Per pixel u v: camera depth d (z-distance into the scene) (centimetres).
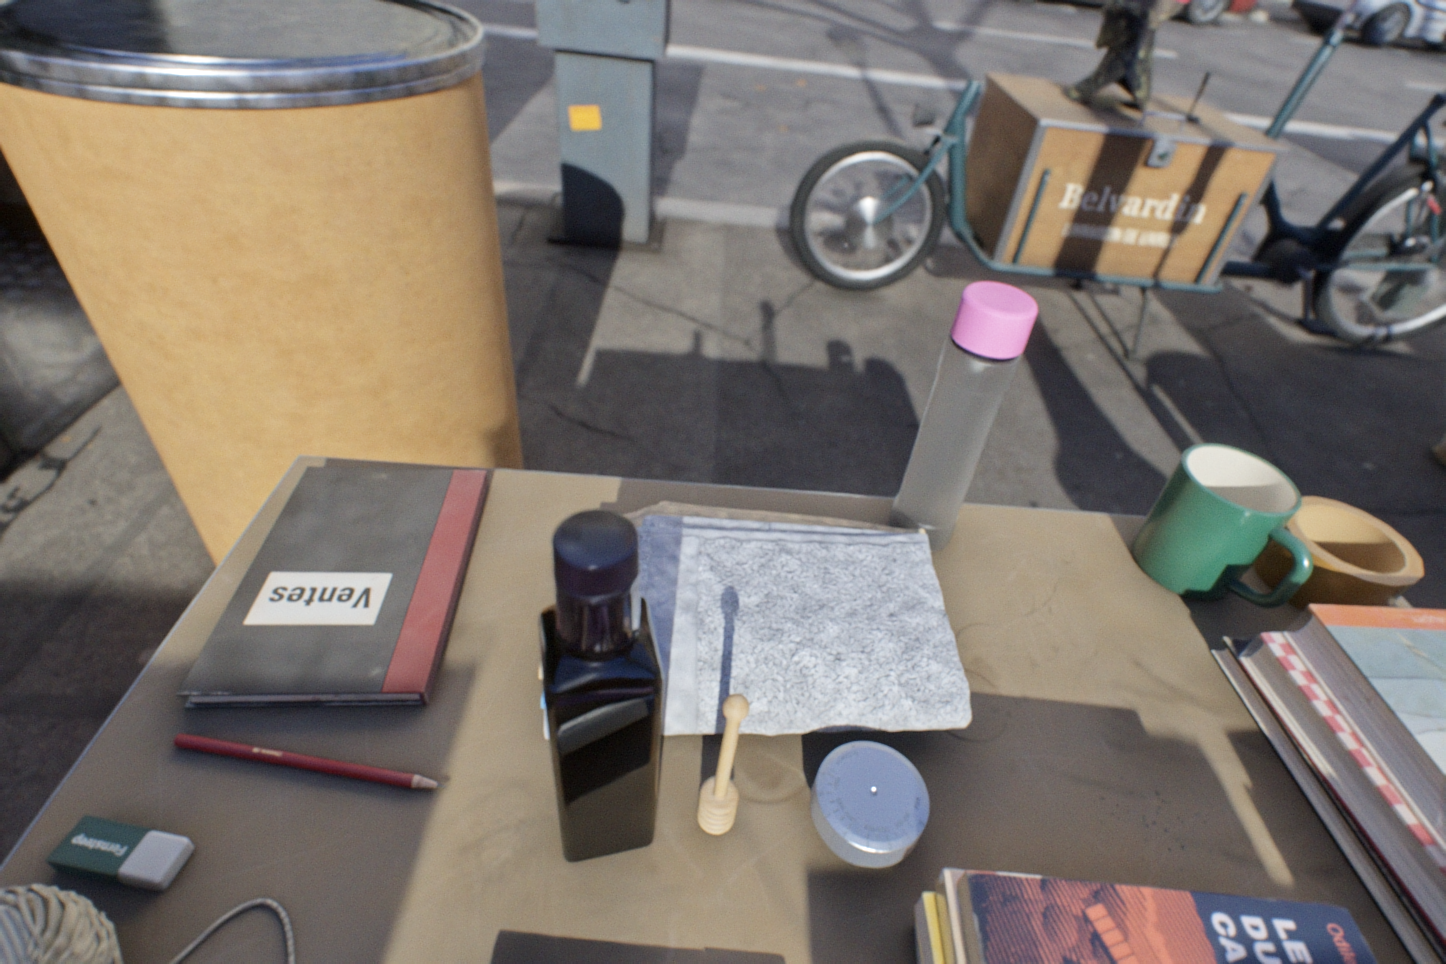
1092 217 213.6
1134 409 219.9
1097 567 59.2
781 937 36.4
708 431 187.9
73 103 73.1
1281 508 54.8
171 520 146.1
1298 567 51.0
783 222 301.9
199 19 87.9
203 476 106.0
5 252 216.5
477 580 51.2
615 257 259.3
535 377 197.7
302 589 47.3
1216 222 215.1
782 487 174.4
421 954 34.2
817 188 233.0
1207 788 45.2
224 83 73.1
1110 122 201.7
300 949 33.8
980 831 41.6
